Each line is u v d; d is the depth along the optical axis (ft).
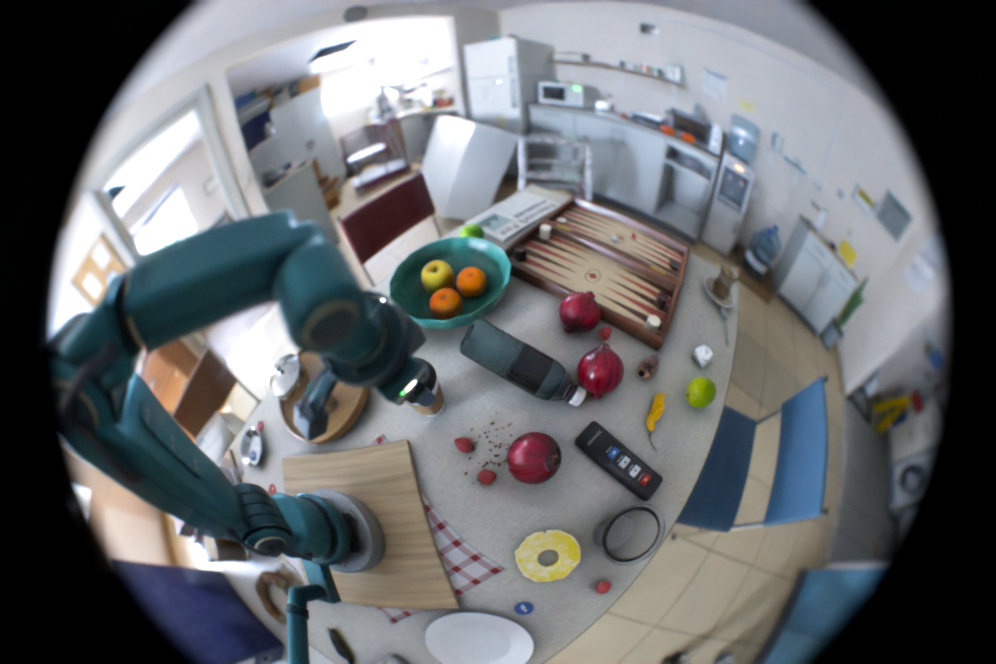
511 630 0.657
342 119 9.285
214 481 0.292
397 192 2.892
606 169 6.308
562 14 3.332
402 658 0.474
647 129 4.482
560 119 5.882
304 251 0.337
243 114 2.074
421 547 0.975
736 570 1.546
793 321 4.331
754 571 1.318
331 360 0.573
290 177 4.583
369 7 1.775
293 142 7.141
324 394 0.555
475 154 5.334
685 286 1.910
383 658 0.443
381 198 2.760
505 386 1.538
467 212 6.498
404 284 1.903
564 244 2.203
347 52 4.850
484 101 6.357
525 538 1.039
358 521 0.919
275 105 4.934
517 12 3.811
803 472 0.747
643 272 1.944
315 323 0.336
